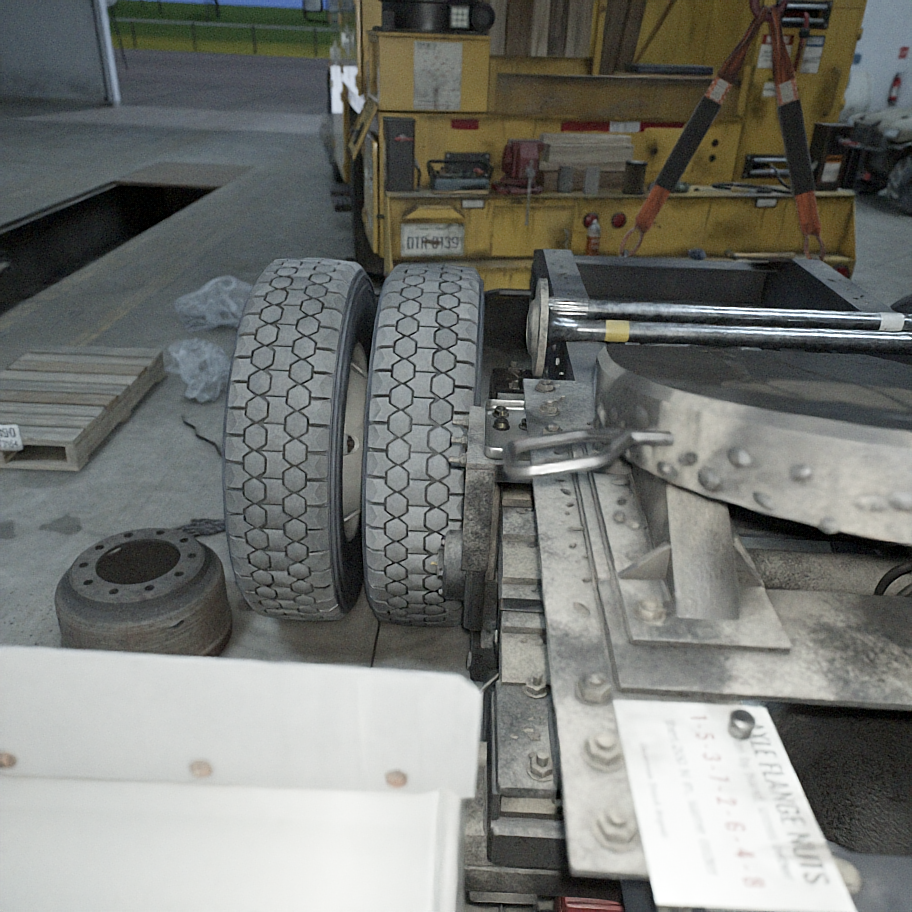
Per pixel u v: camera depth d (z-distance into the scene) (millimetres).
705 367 995
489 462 1440
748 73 4182
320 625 2489
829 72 4255
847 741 1440
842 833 1465
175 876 683
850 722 1423
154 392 3990
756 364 1041
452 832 691
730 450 758
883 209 8993
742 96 4229
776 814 707
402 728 663
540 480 1219
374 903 676
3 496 3090
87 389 3653
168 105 16640
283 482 1928
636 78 4101
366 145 4341
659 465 839
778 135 4356
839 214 4279
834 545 2762
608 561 1009
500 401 1629
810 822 701
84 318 4917
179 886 681
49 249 7740
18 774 704
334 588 2111
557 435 880
